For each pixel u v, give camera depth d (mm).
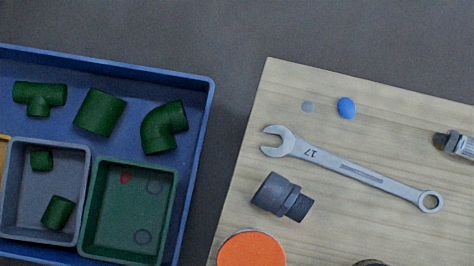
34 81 1625
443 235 961
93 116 1550
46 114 1589
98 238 1610
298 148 958
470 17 1634
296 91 967
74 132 1622
